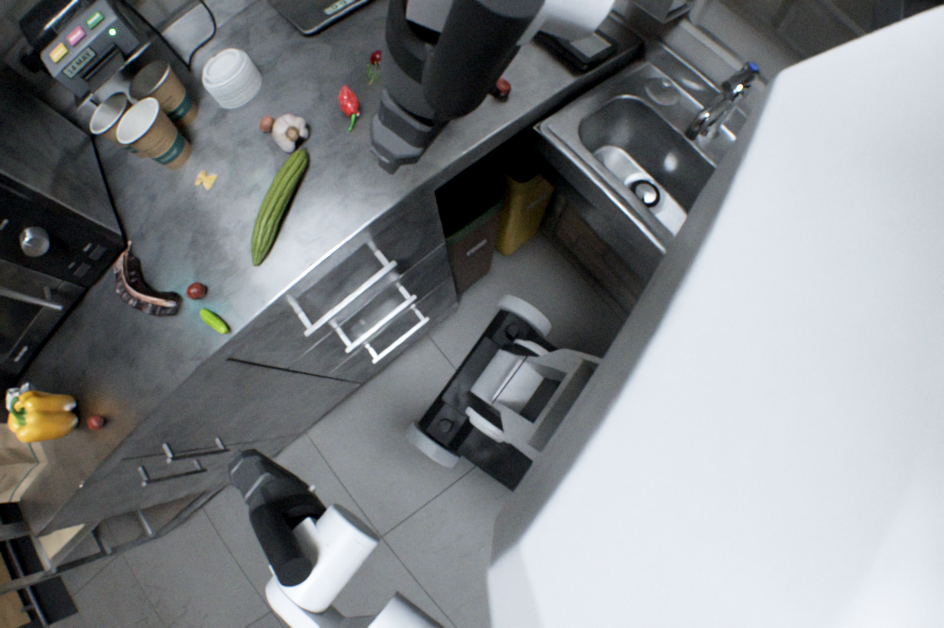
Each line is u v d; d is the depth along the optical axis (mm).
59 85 501
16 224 360
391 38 198
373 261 620
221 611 1276
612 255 1166
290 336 634
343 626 320
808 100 72
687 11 436
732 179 83
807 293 54
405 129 291
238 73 527
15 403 396
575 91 553
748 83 402
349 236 511
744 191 76
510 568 72
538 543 68
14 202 339
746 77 381
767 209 69
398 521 1292
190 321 513
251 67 549
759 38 376
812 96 71
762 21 356
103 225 504
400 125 289
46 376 529
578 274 1388
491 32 130
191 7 574
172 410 541
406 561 1264
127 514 1381
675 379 67
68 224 427
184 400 546
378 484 1321
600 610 52
